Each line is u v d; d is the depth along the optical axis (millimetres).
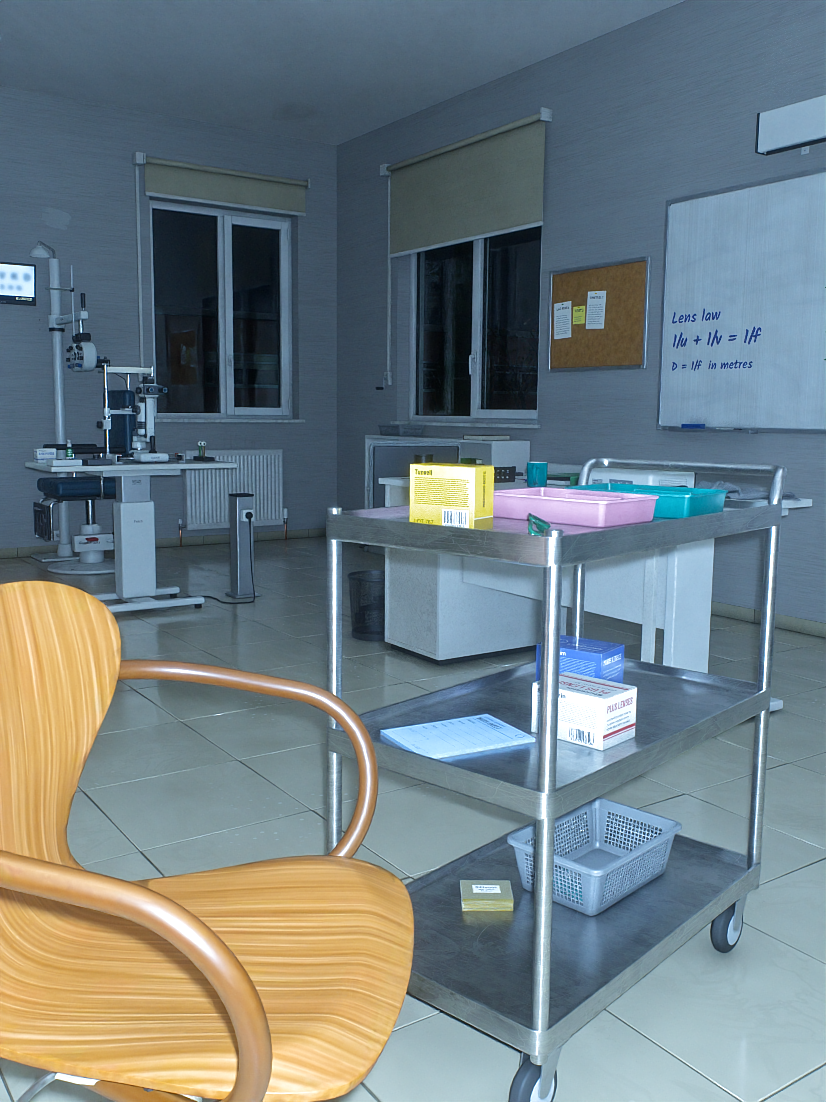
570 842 2105
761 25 4832
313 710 3531
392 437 7142
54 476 7152
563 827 2181
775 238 4829
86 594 1208
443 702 1877
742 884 1909
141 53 6042
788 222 4766
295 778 2877
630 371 5670
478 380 6947
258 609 5312
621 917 1794
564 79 5940
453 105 6819
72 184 6991
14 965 1026
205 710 3518
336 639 1633
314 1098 834
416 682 3910
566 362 6068
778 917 2108
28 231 6866
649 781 2881
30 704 1126
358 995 978
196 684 3850
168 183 7323
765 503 1905
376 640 4599
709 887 1911
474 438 6394
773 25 4778
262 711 3514
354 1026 926
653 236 5467
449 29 5613
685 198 5246
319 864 1220
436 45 5860
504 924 1765
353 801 2711
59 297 6812
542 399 6287
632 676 2077
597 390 5891
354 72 6342
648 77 5421
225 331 7845
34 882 739
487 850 2039
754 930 2054
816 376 4700
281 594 5751
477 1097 1545
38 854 1147
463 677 3991
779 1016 1761
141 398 5204
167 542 7671
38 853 1147
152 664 1277
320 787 2810
